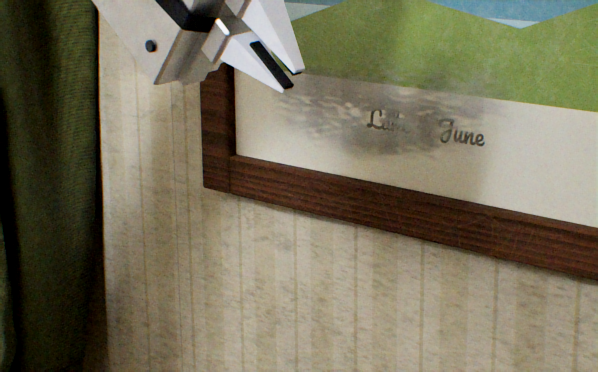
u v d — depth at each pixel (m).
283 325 0.983
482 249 0.798
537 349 0.810
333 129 0.882
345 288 0.925
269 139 0.933
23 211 1.022
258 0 0.507
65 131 1.073
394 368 0.906
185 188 1.034
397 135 0.840
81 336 1.117
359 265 0.910
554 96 0.747
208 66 0.563
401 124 0.836
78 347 1.115
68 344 1.099
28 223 1.028
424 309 0.873
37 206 1.032
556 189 0.760
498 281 0.821
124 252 1.115
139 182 1.078
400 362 0.901
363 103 0.858
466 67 0.789
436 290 0.862
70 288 1.085
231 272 1.015
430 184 0.830
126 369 1.152
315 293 0.949
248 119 0.944
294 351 0.980
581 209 0.750
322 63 0.877
